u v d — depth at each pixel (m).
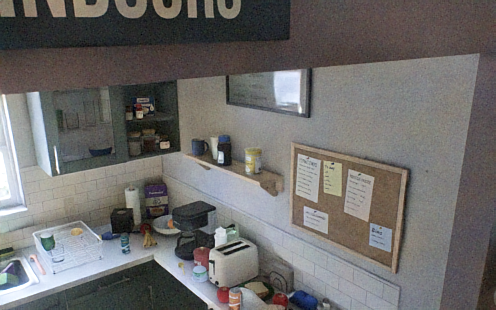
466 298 1.494
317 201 1.975
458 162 1.421
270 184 2.162
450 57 1.375
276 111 2.070
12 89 0.466
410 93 1.510
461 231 1.460
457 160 1.423
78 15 0.470
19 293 2.286
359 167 1.742
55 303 2.415
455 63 1.366
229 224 2.635
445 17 0.929
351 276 1.901
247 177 2.141
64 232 2.935
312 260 2.088
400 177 1.598
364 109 1.679
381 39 0.818
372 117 1.657
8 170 2.717
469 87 1.346
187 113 2.794
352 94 1.711
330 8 0.719
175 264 2.535
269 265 2.279
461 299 1.510
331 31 0.733
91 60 0.508
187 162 2.926
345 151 1.798
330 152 1.843
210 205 2.621
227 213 2.629
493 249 1.433
